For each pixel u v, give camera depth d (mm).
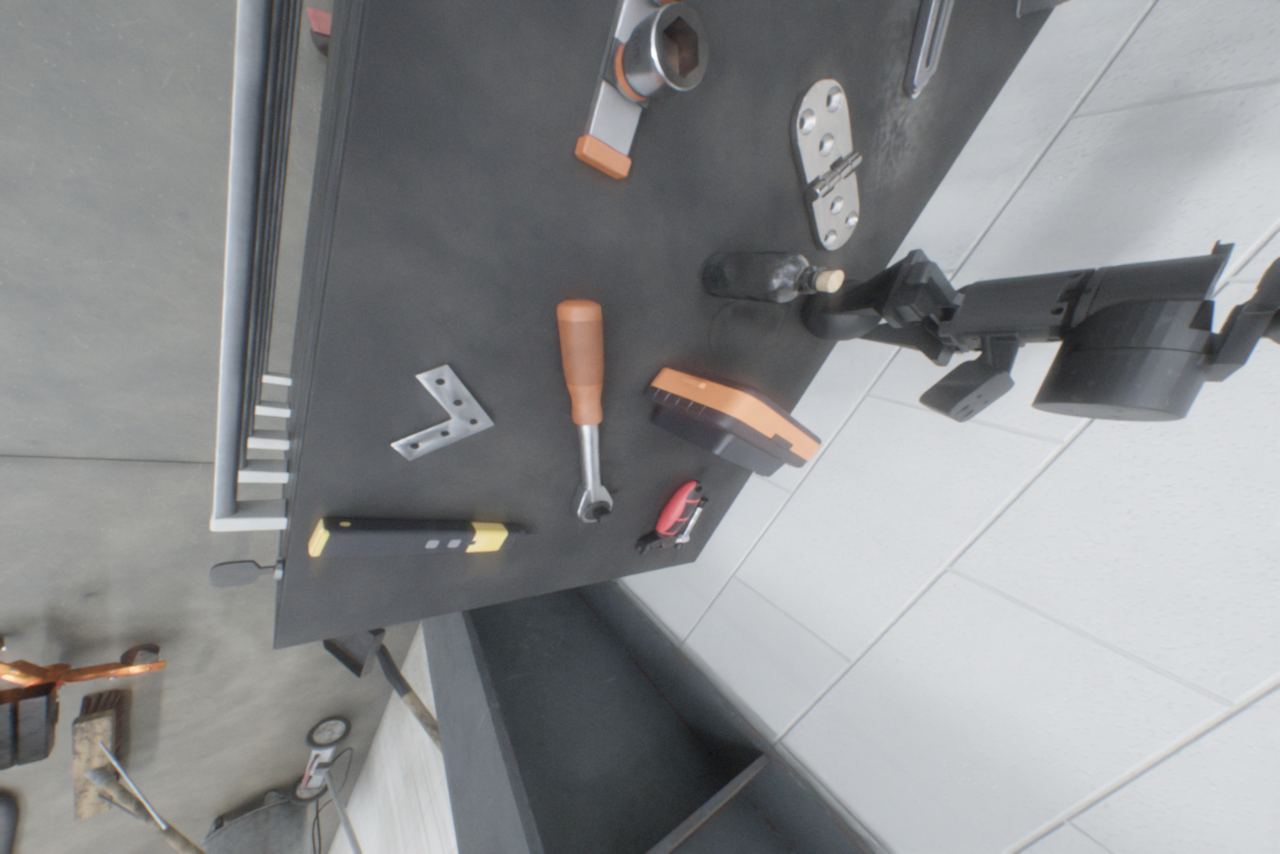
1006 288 263
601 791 488
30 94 601
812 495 564
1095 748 356
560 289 251
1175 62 371
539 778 481
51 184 652
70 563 939
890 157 343
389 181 181
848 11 252
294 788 1762
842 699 506
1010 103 457
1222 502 325
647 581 773
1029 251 429
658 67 173
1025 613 398
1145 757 337
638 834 456
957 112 357
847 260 390
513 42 177
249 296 241
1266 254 324
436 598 344
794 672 553
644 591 775
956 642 433
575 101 201
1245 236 332
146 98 655
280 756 1678
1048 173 426
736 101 245
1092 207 399
